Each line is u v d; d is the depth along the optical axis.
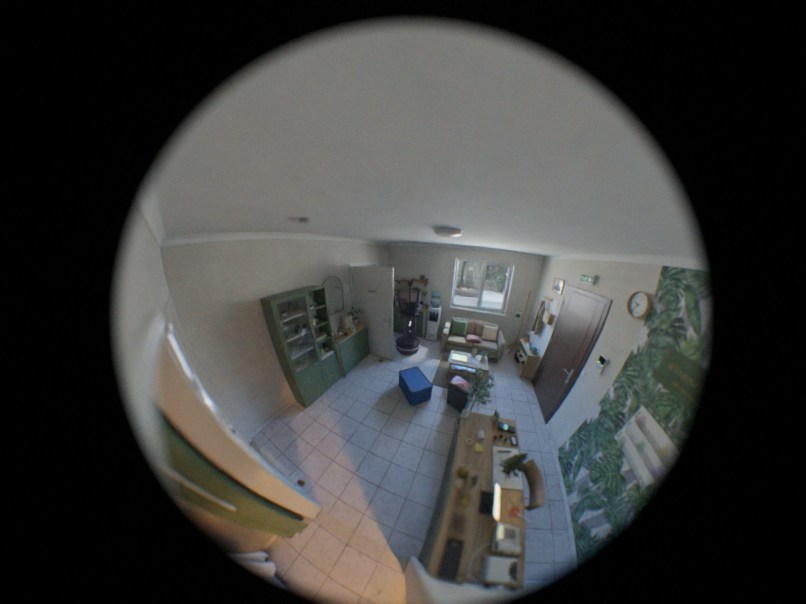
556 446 1.496
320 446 1.660
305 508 0.810
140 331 0.118
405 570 0.558
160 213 0.288
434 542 0.516
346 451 1.664
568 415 1.513
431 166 0.492
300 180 0.524
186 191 0.275
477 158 0.402
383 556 0.675
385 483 1.351
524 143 0.276
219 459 0.368
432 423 2.167
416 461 1.623
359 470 1.461
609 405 0.944
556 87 0.096
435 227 1.787
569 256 2.052
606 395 1.022
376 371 3.256
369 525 0.925
